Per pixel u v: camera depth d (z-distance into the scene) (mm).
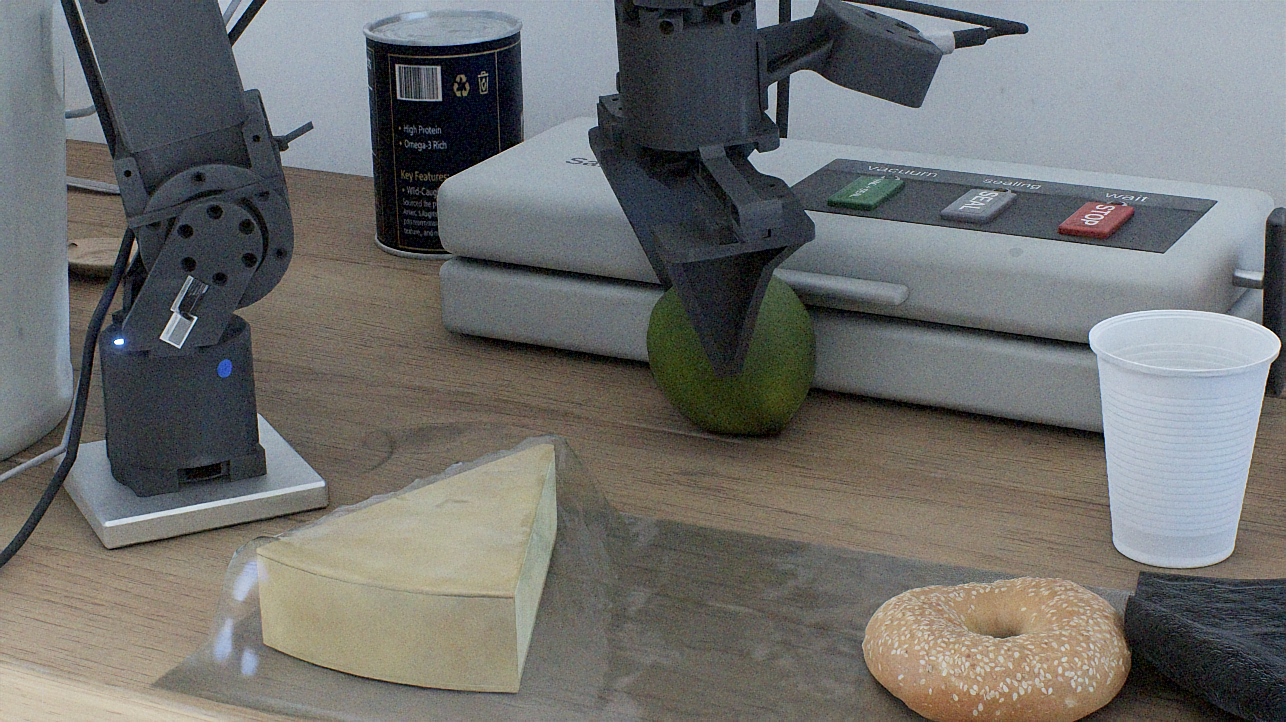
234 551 965
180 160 957
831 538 964
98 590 933
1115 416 920
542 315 1167
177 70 943
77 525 993
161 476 988
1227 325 946
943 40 1031
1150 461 914
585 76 1413
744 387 1039
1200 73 1240
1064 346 1051
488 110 1310
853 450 1053
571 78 1418
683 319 1041
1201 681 806
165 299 957
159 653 880
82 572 949
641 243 1081
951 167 1163
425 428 1088
